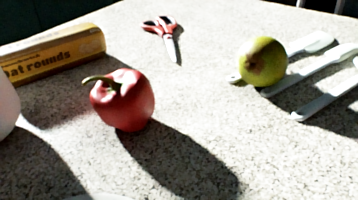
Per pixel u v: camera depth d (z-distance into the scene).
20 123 0.491
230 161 0.403
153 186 0.379
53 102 0.530
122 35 0.720
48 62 0.574
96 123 0.479
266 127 0.449
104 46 0.625
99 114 0.435
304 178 0.375
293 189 0.364
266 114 0.471
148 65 0.607
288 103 0.488
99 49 0.619
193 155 0.415
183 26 0.738
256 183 0.373
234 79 0.538
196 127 0.458
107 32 0.739
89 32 0.600
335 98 0.481
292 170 0.385
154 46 0.668
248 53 0.488
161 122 0.472
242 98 0.506
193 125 0.462
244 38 0.671
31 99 0.541
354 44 0.600
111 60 0.631
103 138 0.452
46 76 0.592
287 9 0.779
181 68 0.590
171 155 0.417
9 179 0.402
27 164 0.421
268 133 0.439
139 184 0.383
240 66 0.501
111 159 0.419
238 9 0.799
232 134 0.442
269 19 0.739
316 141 0.421
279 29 0.694
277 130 0.442
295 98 0.497
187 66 0.595
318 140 0.422
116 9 0.853
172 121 0.472
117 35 0.722
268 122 0.457
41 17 2.146
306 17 0.735
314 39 0.628
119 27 0.757
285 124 0.451
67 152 0.434
